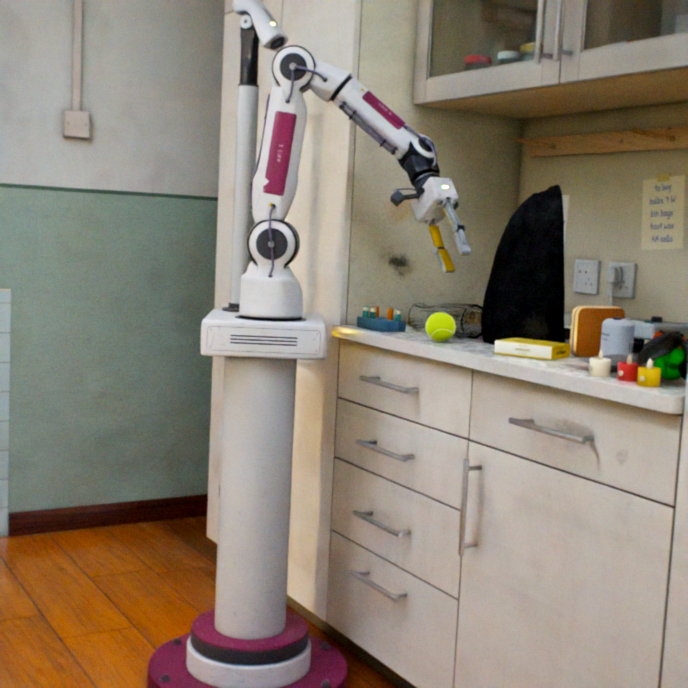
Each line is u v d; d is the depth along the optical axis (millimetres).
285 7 2826
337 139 2589
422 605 2289
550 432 1855
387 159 2603
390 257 2642
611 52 2020
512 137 2795
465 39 2657
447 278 2740
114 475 3699
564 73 2135
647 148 2402
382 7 2546
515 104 2509
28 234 3449
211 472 3312
